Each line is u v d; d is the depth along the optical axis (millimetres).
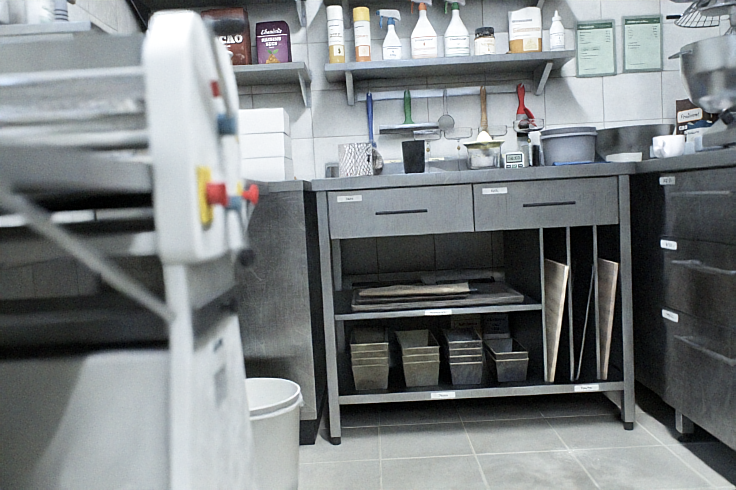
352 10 2711
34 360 1010
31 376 1005
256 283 2106
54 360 1007
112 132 1101
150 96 943
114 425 1010
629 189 2286
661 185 1988
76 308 1313
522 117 2689
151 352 1017
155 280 2107
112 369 1004
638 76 2725
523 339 2469
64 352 1052
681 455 1938
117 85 976
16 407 1009
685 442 2031
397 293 2295
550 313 2245
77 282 1971
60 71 1076
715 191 1605
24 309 1313
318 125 2747
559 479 1822
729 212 1617
